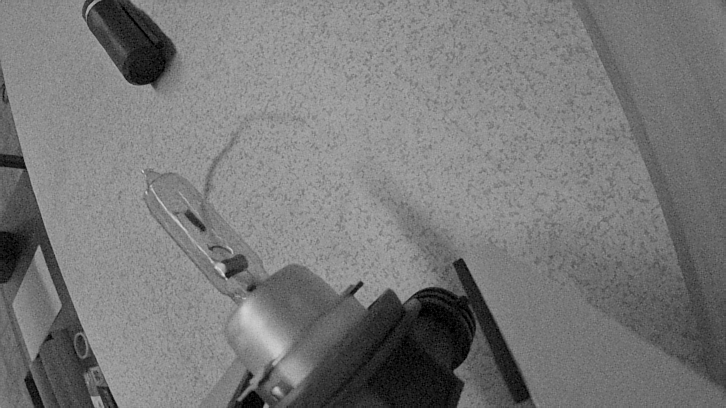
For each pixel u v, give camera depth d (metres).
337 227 0.116
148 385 0.150
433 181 0.105
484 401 0.095
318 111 0.122
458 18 0.104
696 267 0.066
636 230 0.083
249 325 0.054
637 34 0.071
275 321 0.054
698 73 0.066
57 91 0.198
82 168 0.180
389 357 0.052
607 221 0.086
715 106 0.065
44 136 0.202
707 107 0.065
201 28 0.148
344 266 0.115
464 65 0.103
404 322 0.052
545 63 0.094
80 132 0.183
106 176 0.170
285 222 0.125
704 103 0.065
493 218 0.098
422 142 0.107
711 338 0.065
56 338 1.330
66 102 0.192
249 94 0.134
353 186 0.115
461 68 0.103
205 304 0.138
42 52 0.213
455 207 0.102
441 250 0.103
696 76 0.066
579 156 0.090
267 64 0.132
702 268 0.065
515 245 0.095
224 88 0.140
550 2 0.094
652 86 0.070
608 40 0.075
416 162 0.107
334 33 0.121
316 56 0.123
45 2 0.220
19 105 0.223
